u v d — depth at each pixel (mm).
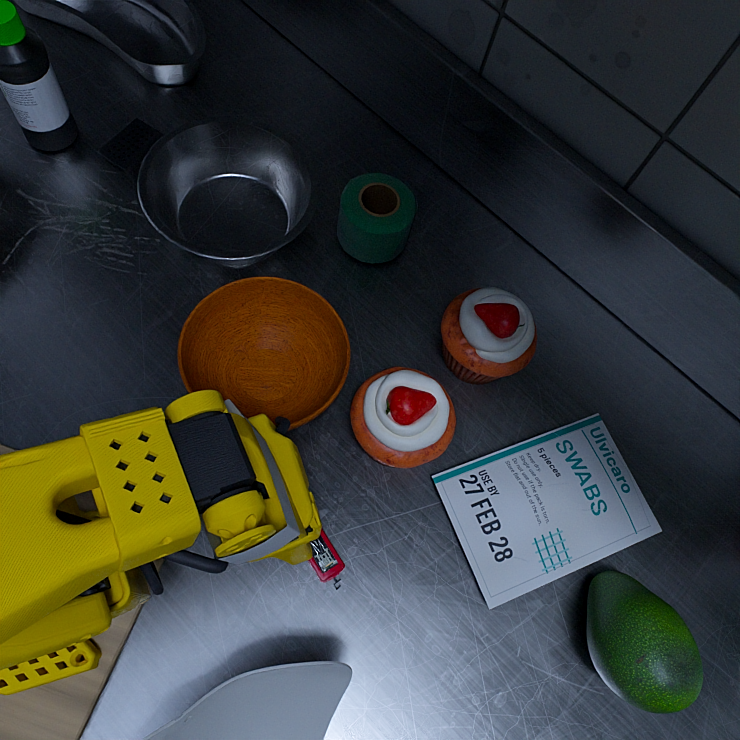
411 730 395
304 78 602
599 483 457
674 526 474
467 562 442
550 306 537
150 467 218
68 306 477
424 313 517
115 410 450
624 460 490
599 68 422
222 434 238
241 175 545
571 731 408
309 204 488
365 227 485
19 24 440
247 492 232
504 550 430
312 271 518
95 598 279
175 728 300
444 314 469
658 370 527
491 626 427
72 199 514
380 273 527
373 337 502
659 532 470
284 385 467
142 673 387
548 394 503
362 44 547
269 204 538
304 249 526
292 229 477
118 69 575
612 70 416
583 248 517
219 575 416
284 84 595
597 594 413
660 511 477
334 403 475
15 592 193
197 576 414
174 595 407
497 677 415
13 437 433
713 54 366
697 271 452
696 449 502
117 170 531
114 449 217
